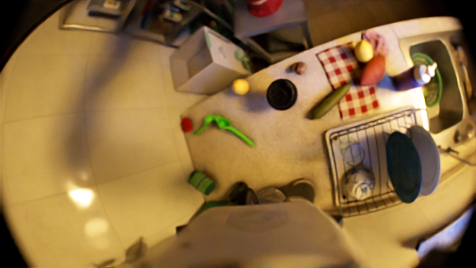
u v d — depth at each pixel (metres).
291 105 0.386
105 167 0.429
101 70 0.465
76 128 0.350
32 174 0.139
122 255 0.341
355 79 0.353
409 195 0.172
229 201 0.691
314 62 0.419
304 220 0.070
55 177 0.233
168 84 0.802
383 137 0.319
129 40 0.603
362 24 0.764
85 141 0.378
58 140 0.273
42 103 0.211
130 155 0.537
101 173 0.408
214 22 0.905
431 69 0.102
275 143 0.533
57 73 0.267
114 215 0.395
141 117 0.623
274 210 0.098
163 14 0.620
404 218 0.190
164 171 0.658
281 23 0.585
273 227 0.067
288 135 0.503
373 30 0.276
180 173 0.731
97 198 0.362
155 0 0.686
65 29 0.253
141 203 0.512
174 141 0.754
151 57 0.726
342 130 0.384
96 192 0.367
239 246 0.050
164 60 0.806
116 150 0.488
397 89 0.269
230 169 0.661
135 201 0.493
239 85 0.505
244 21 0.686
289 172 0.515
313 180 0.467
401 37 0.215
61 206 0.219
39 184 0.159
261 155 0.570
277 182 0.545
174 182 0.685
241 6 0.679
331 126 0.419
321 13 0.948
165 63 0.809
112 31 0.483
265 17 0.620
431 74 0.105
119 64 0.550
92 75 0.425
